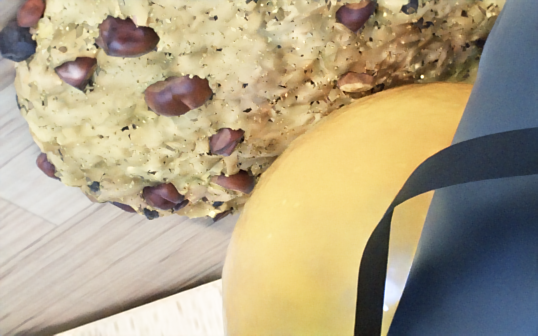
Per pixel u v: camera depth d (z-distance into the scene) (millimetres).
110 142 265
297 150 247
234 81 255
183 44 246
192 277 332
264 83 258
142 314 328
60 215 299
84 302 328
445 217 95
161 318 326
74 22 241
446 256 93
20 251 305
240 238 246
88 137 263
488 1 261
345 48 255
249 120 266
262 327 234
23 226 299
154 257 321
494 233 91
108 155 268
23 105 258
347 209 228
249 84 257
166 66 249
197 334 322
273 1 243
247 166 281
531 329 85
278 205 239
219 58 250
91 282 322
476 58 274
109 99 255
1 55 247
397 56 261
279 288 231
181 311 326
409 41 260
